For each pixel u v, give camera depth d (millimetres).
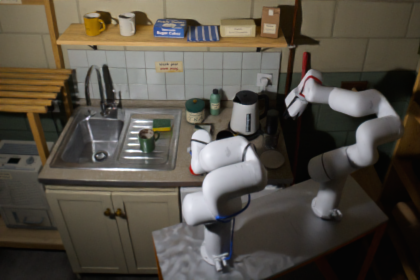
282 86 2026
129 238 1675
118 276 1871
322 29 1901
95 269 1772
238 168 891
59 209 1560
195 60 1898
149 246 1724
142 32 1713
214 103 1919
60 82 1694
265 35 1731
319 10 1855
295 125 2150
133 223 1641
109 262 1763
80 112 1890
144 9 1774
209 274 1137
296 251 1232
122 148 1677
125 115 1899
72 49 1817
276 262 1189
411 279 1292
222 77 1957
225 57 1905
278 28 1734
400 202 1562
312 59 1970
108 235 1668
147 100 1971
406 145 1490
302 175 2335
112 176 1508
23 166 1747
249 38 1715
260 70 1959
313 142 2220
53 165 1526
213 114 1950
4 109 1476
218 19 1827
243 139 1005
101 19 1775
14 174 1724
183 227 1302
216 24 1837
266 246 1247
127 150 1664
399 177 1572
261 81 1958
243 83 1980
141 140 1627
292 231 1310
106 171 1531
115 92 1939
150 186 1558
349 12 1872
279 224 1338
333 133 2205
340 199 1458
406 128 1448
